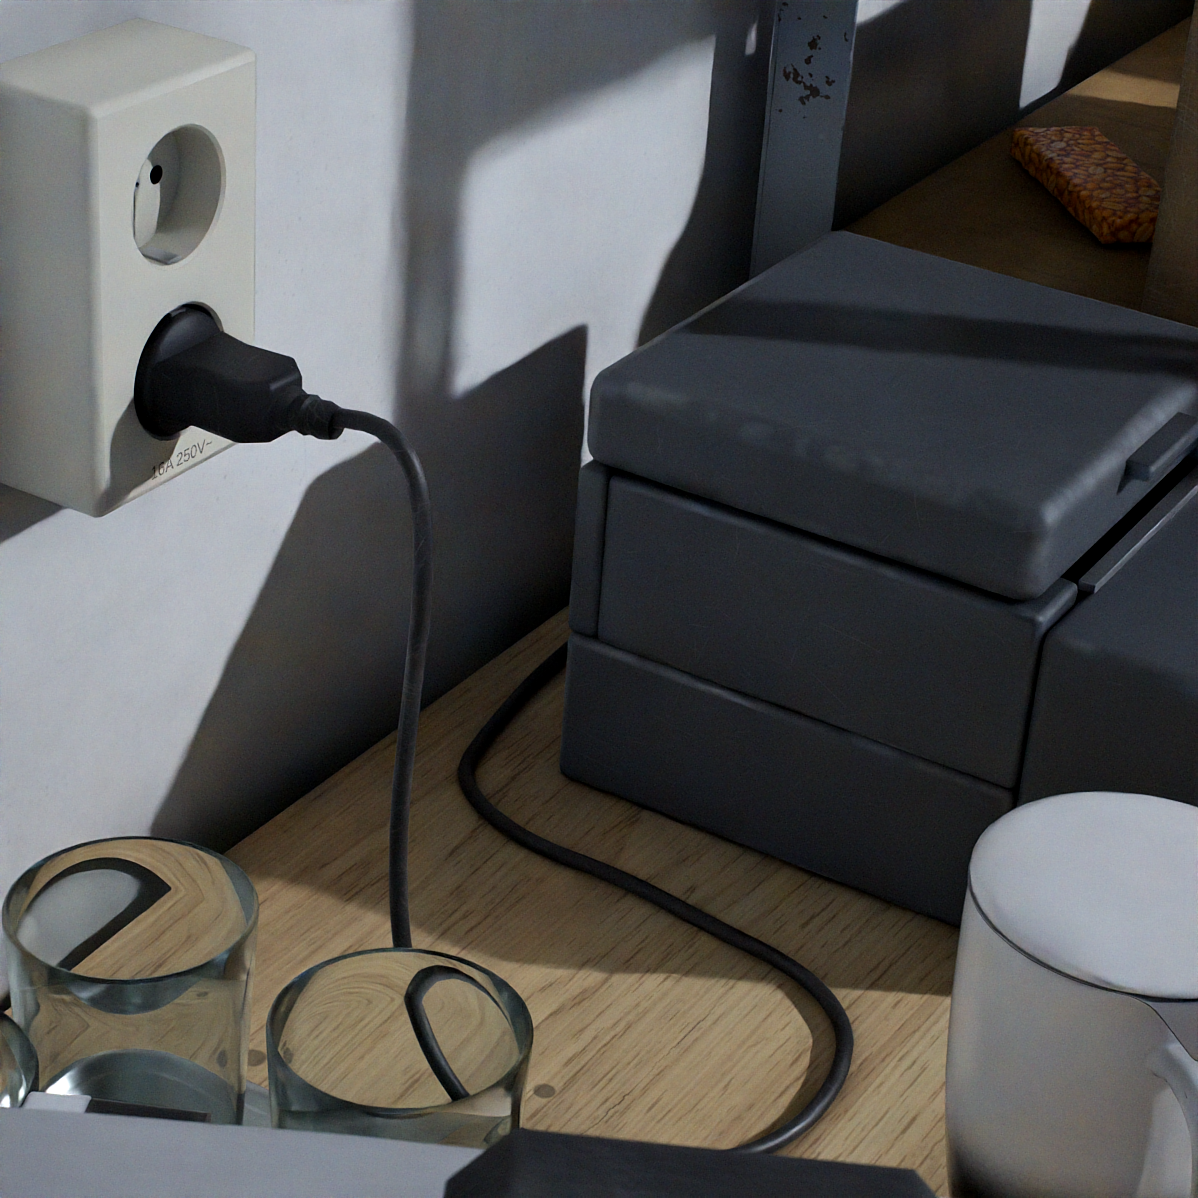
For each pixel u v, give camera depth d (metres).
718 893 0.927
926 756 0.894
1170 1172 0.699
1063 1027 0.680
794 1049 0.856
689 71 1.080
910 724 0.892
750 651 0.914
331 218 0.895
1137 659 0.842
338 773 0.976
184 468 0.793
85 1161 0.072
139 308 0.752
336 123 0.881
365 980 0.871
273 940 0.887
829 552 0.883
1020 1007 0.687
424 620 0.758
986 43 1.341
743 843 0.949
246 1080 0.793
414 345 0.964
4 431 0.772
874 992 0.885
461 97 0.941
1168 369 0.941
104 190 0.724
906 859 0.914
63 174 0.722
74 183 0.721
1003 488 0.850
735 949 0.900
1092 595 0.876
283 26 0.841
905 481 0.858
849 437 0.874
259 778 0.963
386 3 0.885
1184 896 0.694
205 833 0.943
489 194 0.977
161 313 0.761
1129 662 0.842
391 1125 0.811
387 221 0.925
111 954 0.874
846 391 0.906
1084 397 0.915
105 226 0.728
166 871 0.929
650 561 0.922
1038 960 0.678
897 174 1.294
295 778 0.984
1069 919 0.683
